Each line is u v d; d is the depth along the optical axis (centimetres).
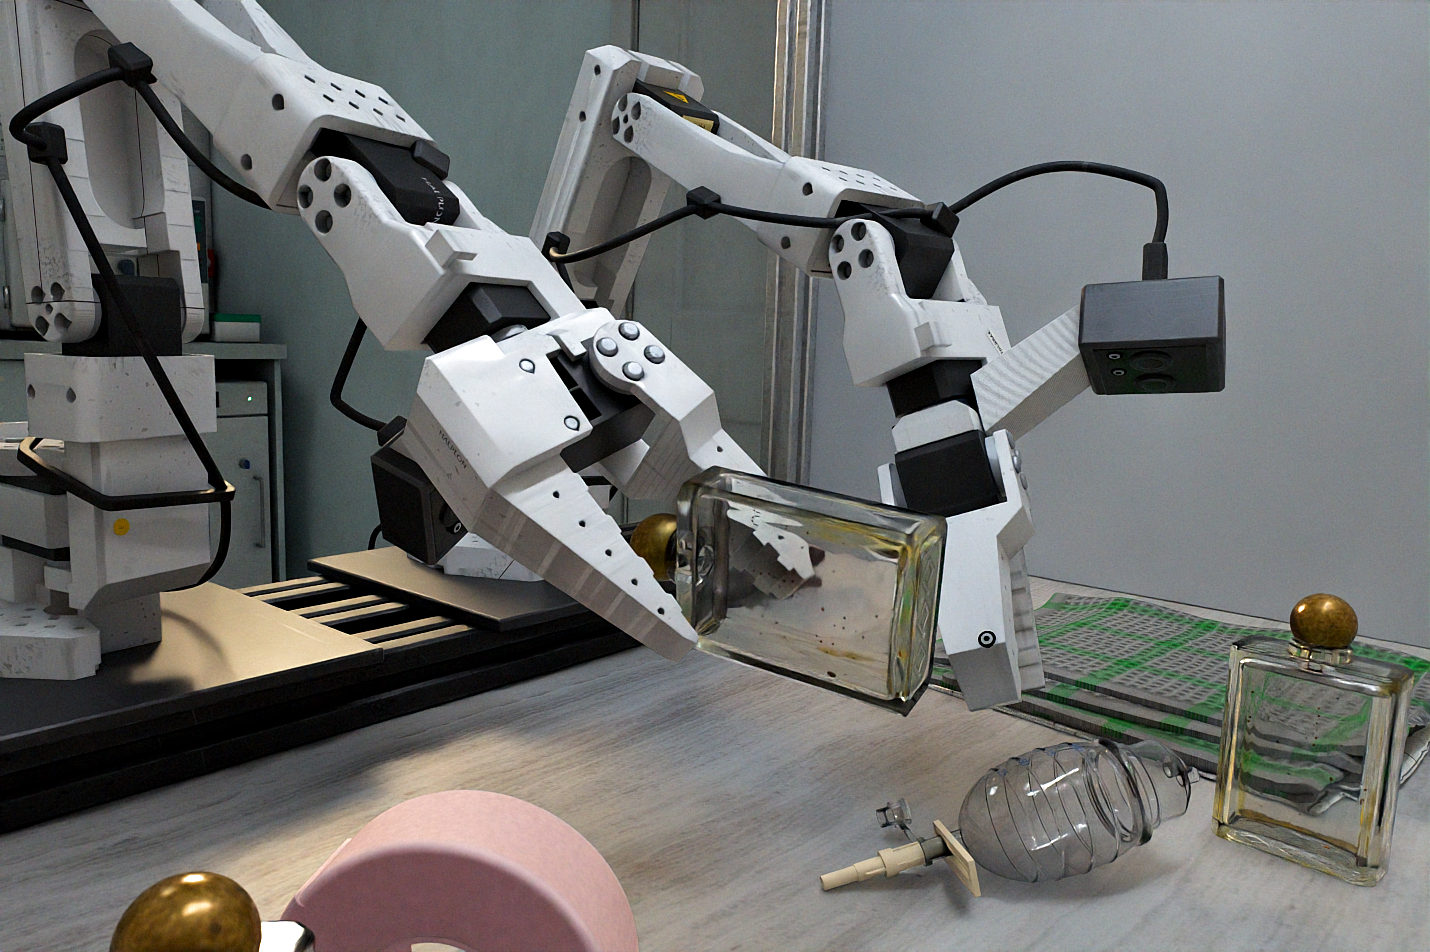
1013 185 72.4
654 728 43.8
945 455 34.2
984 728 45.1
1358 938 30.0
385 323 29.2
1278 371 63.0
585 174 46.8
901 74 77.0
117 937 14.1
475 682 46.8
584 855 21.2
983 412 35.8
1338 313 60.7
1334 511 61.7
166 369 37.4
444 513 34.9
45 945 27.6
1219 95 63.7
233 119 30.5
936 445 34.4
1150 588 68.9
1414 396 58.7
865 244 36.1
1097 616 57.7
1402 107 57.9
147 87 32.0
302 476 299.2
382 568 54.5
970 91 73.8
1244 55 62.6
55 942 27.7
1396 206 58.5
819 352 83.7
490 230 33.1
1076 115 69.2
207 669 38.3
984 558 32.0
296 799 36.4
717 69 193.2
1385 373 59.5
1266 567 64.3
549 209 48.6
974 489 33.8
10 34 34.3
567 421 28.2
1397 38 57.8
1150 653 51.2
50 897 29.8
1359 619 61.4
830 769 40.3
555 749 41.3
